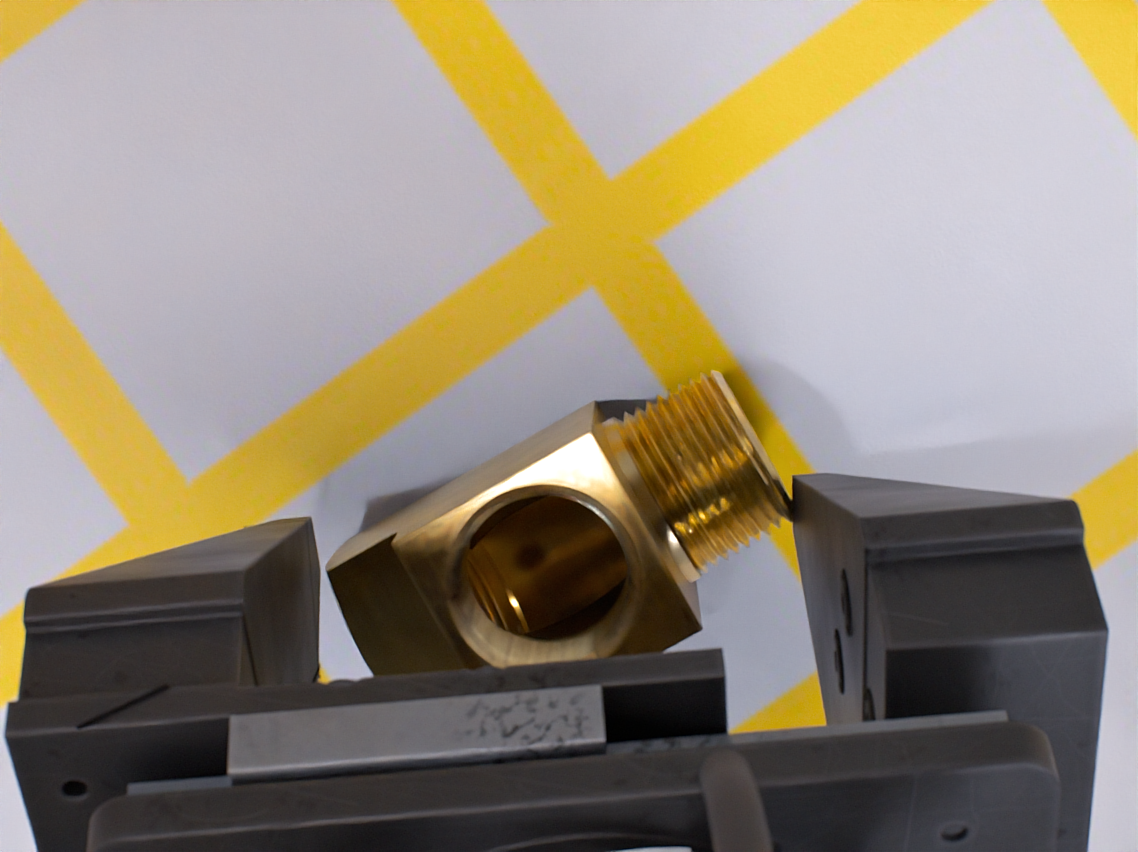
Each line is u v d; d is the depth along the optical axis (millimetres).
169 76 421
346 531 428
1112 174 418
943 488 350
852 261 421
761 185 420
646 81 419
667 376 424
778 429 424
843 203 420
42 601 313
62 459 428
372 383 425
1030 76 417
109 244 424
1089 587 307
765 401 424
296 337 425
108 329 425
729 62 418
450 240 422
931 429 423
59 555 429
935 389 423
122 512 428
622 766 287
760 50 418
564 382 424
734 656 428
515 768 288
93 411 427
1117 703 427
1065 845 326
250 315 424
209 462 427
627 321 423
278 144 421
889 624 305
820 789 285
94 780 302
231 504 428
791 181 420
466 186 421
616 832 288
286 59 420
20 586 430
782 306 422
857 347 422
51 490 428
